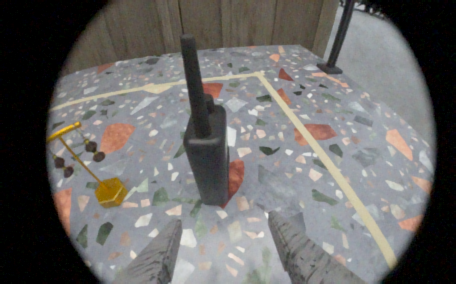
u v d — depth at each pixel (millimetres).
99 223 187
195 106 111
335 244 182
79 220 186
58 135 128
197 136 132
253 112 346
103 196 195
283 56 569
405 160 269
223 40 747
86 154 259
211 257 173
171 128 307
